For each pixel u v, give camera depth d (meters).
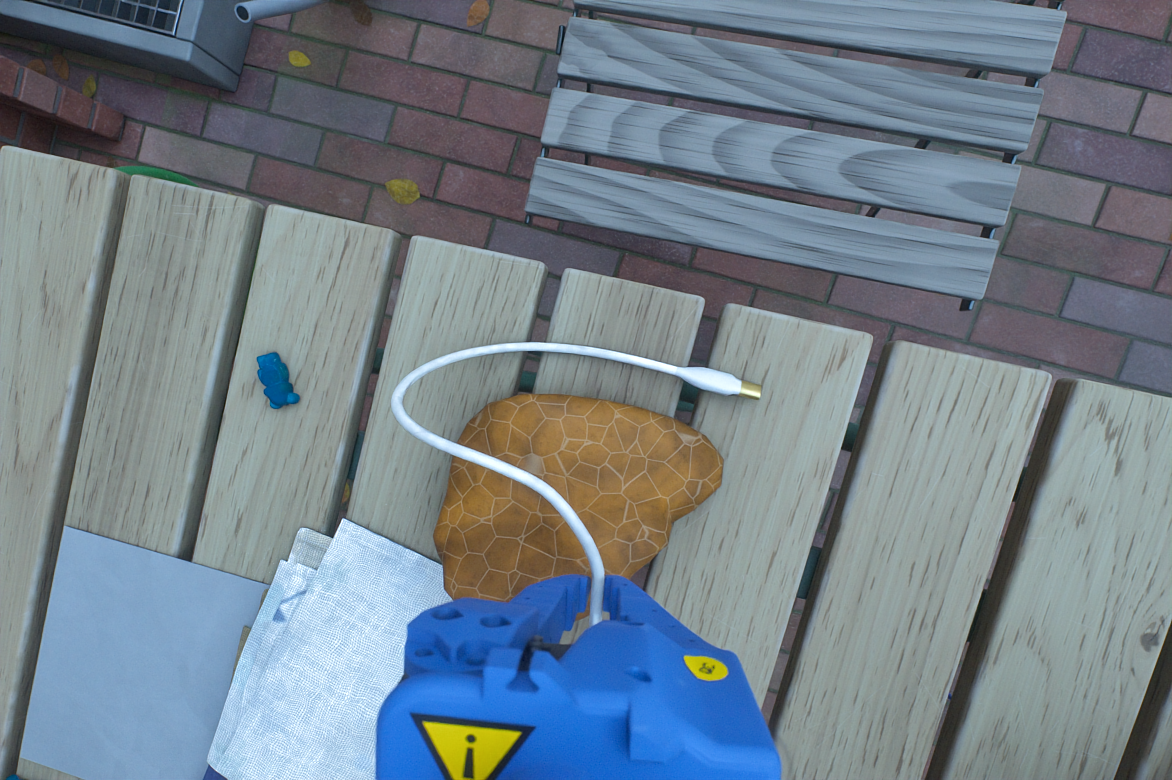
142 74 1.016
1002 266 0.878
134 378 0.276
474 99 0.953
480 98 0.952
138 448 0.278
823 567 0.248
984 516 0.236
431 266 0.257
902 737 0.244
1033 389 0.232
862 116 0.433
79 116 0.943
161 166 1.021
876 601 0.242
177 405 0.274
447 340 0.258
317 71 0.980
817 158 0.438
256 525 0.273
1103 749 0.235
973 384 0.234
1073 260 0.867
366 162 0.979
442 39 0.955
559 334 0.252
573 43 0.454
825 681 0.246
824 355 0.240
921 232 0.432
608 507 0.225
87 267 0.276
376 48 0.968
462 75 0.958
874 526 0.241
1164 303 0.856
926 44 0.426
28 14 0.914
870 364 0.909
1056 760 0.237
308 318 0.265
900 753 0.244
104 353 0.277
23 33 1.004
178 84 1.009
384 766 0.096
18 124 0.974
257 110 1.000
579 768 0.094
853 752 0.246
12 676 0.292
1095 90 0.853
